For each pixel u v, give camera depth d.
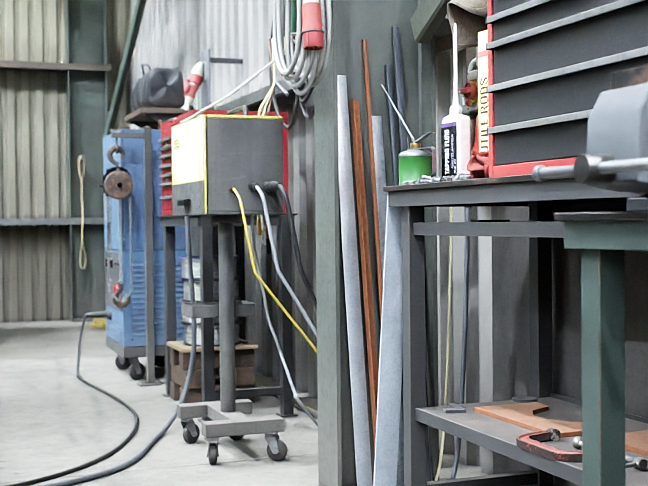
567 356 3.118
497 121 2.480
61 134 9.751
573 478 2.246
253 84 6.214
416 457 2.983
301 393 5.462
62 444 4.252
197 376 5.078
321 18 3.233
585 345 1.693
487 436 2.592
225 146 3.793
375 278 3.481
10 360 6.911
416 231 2.951
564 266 3.125
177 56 8.086
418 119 3.528
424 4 3.331
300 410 4.968
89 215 9.728
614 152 1.508
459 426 2.729
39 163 9.662
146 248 5.781
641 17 1.973
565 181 2.200
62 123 9.753
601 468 1.662
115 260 6.051
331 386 3.390
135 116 6.800
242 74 6.423
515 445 2.469
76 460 3.961
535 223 2.371
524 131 2.369
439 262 3.987
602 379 1.661
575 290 3.074
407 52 3.511
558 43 2.235
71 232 9.590
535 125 2.287
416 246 2.974
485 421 2.766
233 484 3.575
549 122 2.235
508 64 2.429
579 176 1.504
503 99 2.452
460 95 3.575
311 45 3.200
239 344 5.203
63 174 9.764
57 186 9.723
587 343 1.688
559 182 2.221
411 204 2.904
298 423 4.648
